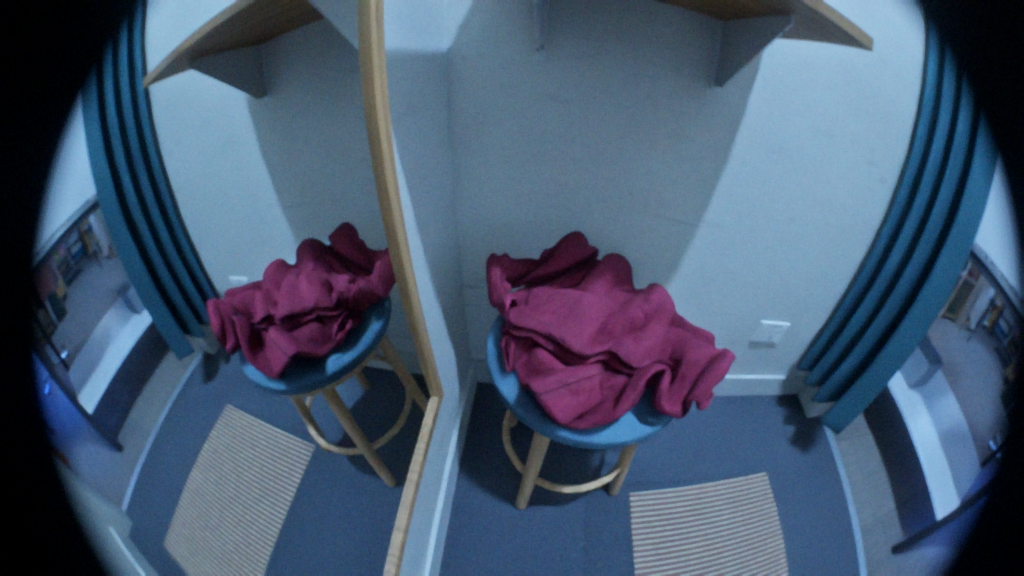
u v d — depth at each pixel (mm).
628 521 672
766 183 502
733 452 794
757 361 843
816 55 301
